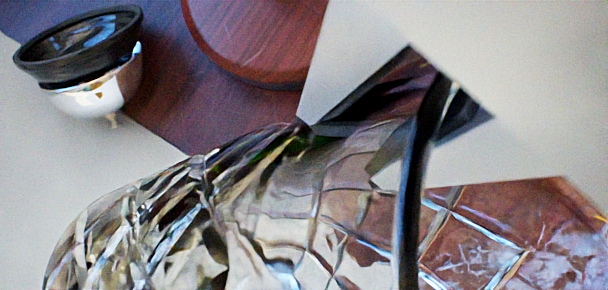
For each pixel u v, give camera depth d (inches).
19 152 18.50
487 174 4.10
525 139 2.35
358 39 3.81
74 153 18.29
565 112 2.14
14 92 18.76
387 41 3.66
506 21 2.00
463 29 2.13
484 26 2.06
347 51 3.97
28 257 18.08
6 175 18.47
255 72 16.54
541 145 2.33
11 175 18.45
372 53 3.83
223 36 16.67
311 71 4.40
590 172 2.28
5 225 18.28
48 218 18.14
